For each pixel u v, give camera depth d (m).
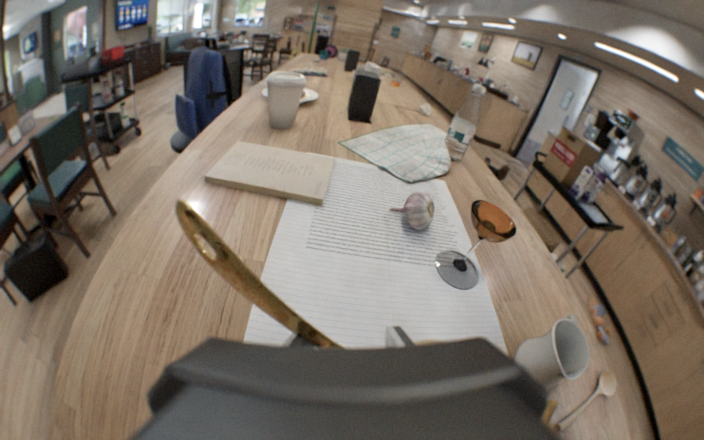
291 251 0.292
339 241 0.324
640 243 1.353
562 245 2.288
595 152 1.200
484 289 0.316
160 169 1.681
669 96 1.122
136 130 1.909
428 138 0.697
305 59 1.409
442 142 0.606
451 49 6.504
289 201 0.358
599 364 0.235
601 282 1.743
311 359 0.059
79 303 0.709
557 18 1.857
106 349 0.131
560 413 0.180
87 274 0.844
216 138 0.448
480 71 5.106
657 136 1.410
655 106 1.359
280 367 0.053
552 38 2.568
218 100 0.826
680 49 0.520
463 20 4.610
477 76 5.240
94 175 0.967
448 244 0.369
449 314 0.275
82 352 0.112
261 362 0.055
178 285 0.215
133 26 2.660
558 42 2.573
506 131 3.955
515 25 3.015
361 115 0.675
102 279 0.177
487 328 0.268
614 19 1.104
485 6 3.279
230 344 0.062
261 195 0.353
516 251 0.399
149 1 2.763
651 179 1.552
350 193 0.407
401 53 8.212
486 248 0.385
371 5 1.476
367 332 0.238
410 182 0.472
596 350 0.256
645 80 1.405
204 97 0.787
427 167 0.544
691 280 0.770
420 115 0.884
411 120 0.801
